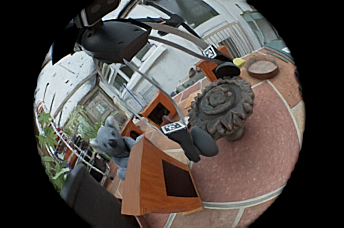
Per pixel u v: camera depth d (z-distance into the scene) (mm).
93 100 2063
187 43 1010
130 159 105
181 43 1035
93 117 1918
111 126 272
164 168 102
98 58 64
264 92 106
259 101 112
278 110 64
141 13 696
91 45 50
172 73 1452
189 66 1274
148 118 306
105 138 223
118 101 2294
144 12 682
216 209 58
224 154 120
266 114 88
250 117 117
